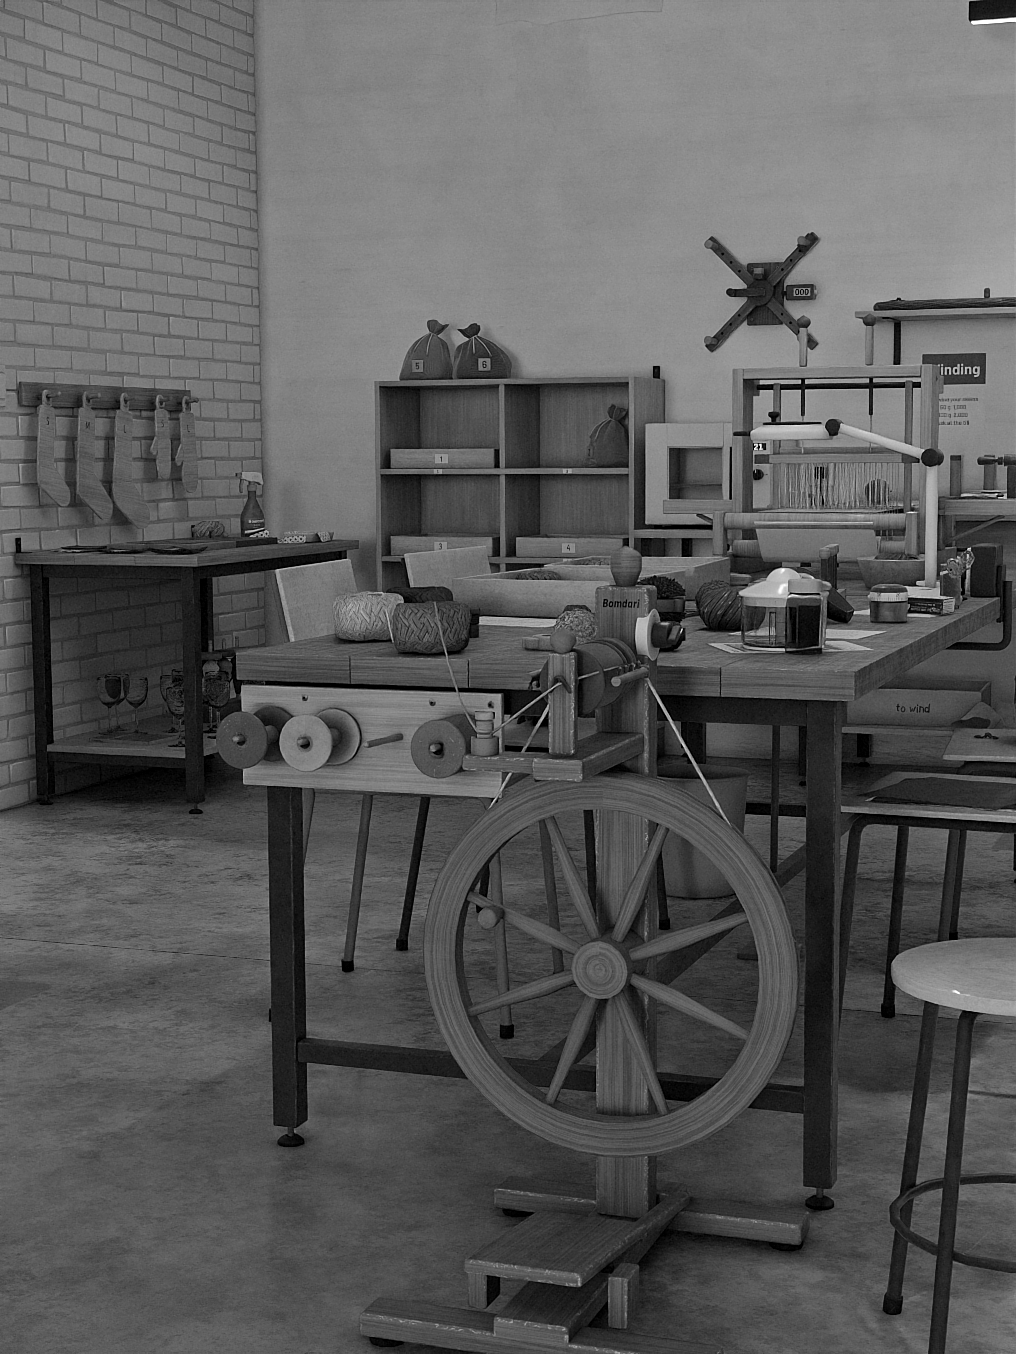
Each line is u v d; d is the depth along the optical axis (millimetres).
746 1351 2433
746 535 4877
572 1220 2553
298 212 7468
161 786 6577
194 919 4700
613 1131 2608
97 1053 3656
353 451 7490
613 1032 2674
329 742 2897
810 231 6856
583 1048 3148
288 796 3096
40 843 5628
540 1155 3113
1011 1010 2233
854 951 4363
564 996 4018
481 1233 2804
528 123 7145
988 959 2410
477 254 7255
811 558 4695
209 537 6679
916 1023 3814
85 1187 2990
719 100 6914
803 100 6821
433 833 5739
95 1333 2494
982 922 4623
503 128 7177
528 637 3079
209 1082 3484
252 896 4940
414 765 2971
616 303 7104
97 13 6496
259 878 5148
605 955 2571
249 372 7503
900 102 6716
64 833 5774
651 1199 2697
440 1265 2695
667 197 7007
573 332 7166
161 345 6916
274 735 3013
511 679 2924
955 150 6673
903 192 6742
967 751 4053
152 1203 2924
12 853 5490
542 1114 2639
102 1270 2686
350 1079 3495
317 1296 2599
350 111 7361
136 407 6743
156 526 6925
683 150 6972
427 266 7322
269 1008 3856
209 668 6693
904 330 6785
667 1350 2342
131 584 6787
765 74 6854
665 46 6957
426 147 7279
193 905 4846
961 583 4158
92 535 6556
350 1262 2707
